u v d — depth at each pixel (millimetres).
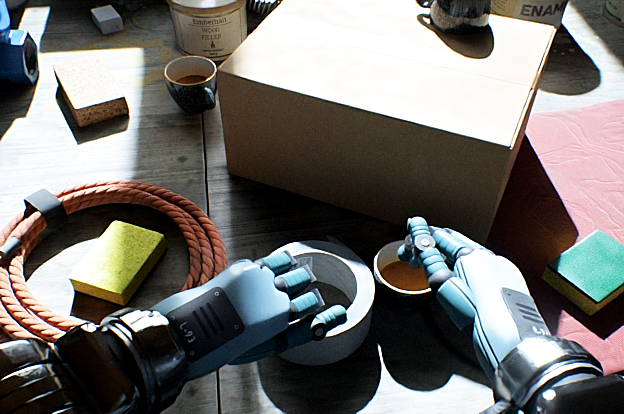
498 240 687
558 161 779
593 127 825
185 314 400
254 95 656
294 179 715
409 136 611
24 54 883
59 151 779
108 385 356
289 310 423
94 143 791
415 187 650
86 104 798
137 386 367
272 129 678
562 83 897
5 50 830
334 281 636
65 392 340
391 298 582
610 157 786
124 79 887
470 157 598
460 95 626
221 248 645
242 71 654
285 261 457
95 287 612
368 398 558
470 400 558
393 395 560
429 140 604
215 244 648
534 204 727
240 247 676
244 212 712
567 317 620
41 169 756
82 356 363
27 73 848
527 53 678
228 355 407
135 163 767
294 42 693
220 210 714
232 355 409
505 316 403
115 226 662
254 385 564
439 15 700
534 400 364
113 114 820
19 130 805
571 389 355
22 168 757
